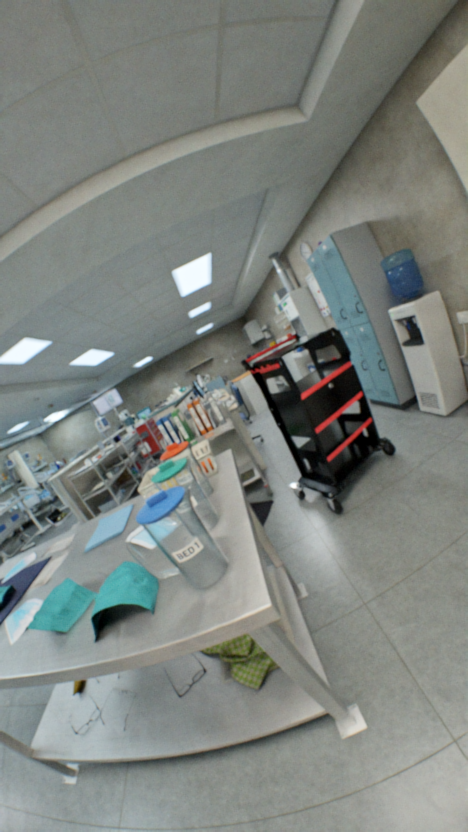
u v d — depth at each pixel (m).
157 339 6.258
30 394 3.810
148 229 1.690
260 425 4.263
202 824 0.338
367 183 1.641
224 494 0.692
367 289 2.034
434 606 0.752
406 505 1.303
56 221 1.115
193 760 0.560
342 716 0.492
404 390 2.244
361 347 2.415
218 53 0.644
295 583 1.121
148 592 0.412
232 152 1.248
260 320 7.015
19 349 2.495
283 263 3.916
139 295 3.160
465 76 0.462
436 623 0.691
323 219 2.427
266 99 1.007
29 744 0.649
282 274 3.731
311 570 1.251
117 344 4.752
